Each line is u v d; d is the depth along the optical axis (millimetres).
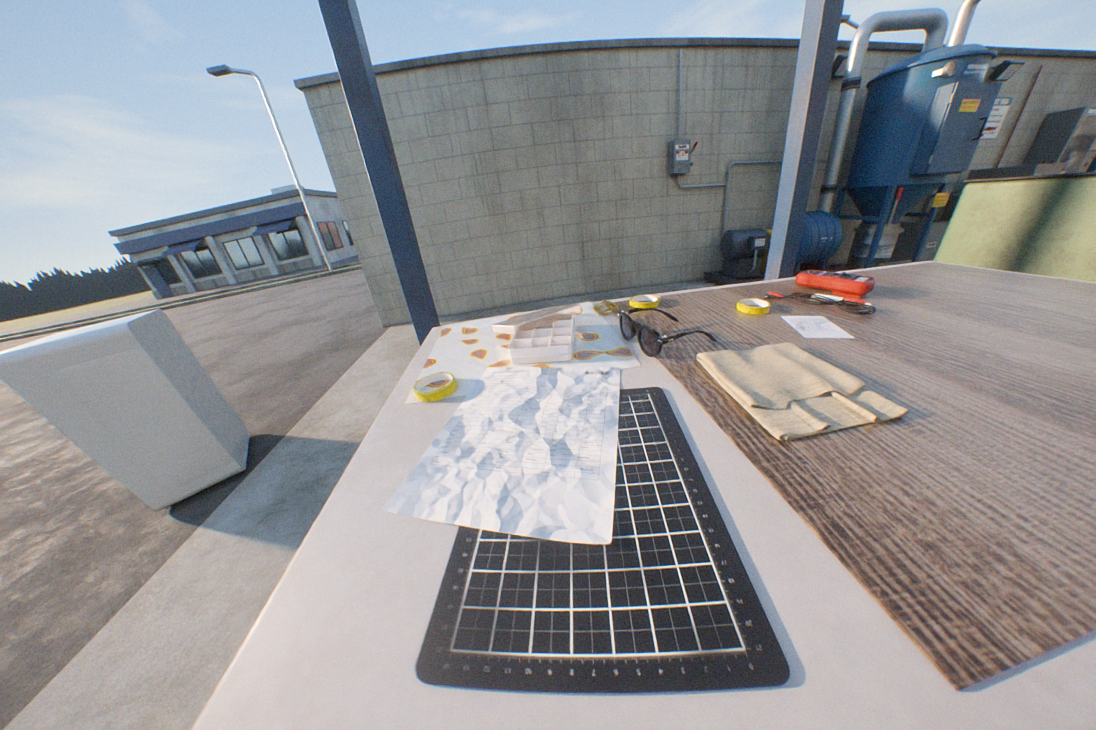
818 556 183
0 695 626
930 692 118
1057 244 948
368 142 1211
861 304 530
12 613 815
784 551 191
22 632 762
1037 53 2716
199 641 738
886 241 2873
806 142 1416
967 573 154
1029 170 2720
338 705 143
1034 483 192
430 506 266
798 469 246
